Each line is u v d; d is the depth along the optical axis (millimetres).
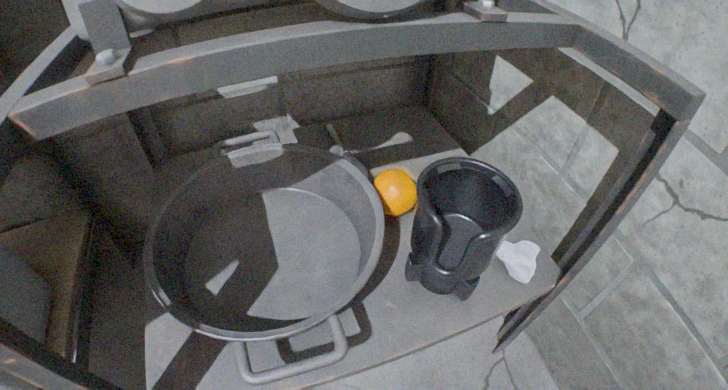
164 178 591
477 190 401
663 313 349
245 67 231
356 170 492
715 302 274
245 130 729
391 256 482
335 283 447
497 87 594
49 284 496
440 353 658
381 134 679
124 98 210
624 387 422
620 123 372
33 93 194
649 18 286
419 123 709
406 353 388
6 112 177
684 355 316
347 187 507
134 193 727
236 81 236
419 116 727
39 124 191
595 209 448
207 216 517
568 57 422
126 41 210
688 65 260
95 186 671
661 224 341
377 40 251
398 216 533
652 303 366
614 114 377
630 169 318
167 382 347
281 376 297
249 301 426
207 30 549
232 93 659
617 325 431
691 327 308
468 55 647
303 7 582
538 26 287
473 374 624
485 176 382
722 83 229
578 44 310
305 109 746
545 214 555
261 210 534
